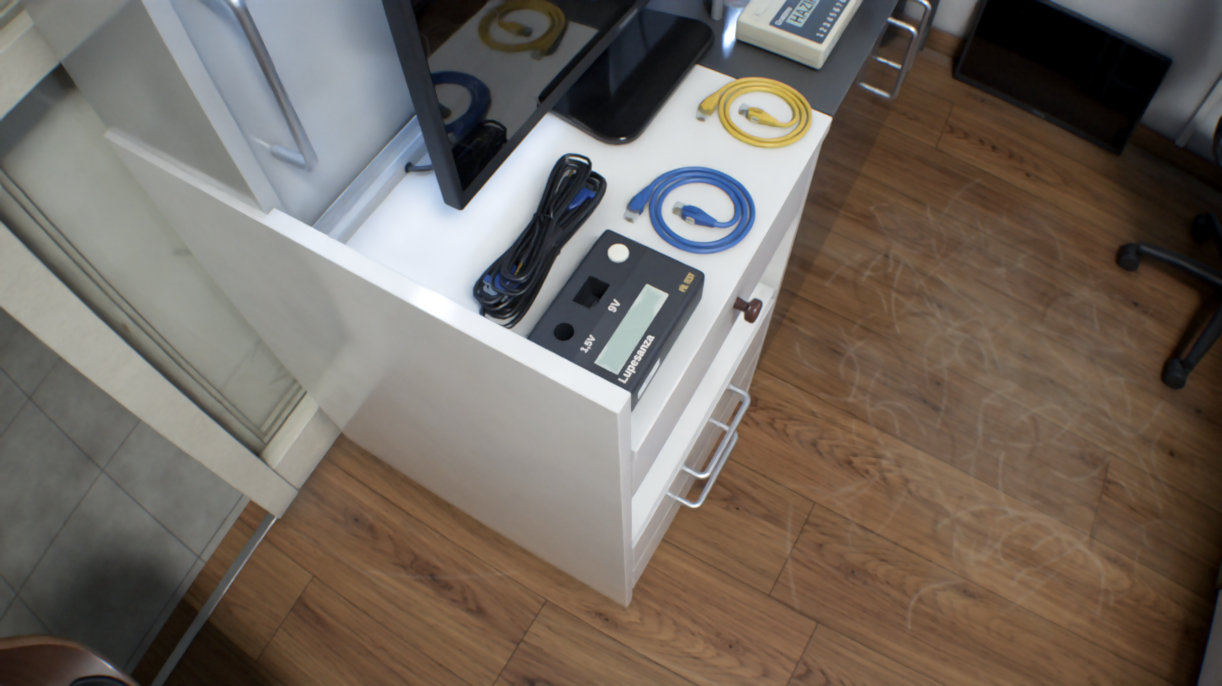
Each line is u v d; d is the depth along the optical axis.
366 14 0.623
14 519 1.325
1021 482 1.319
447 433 0.853
